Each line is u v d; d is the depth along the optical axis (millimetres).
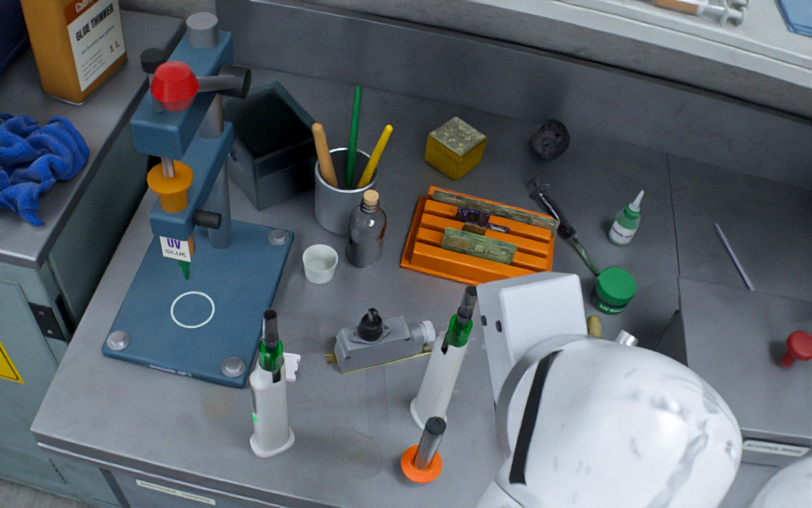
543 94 979
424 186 914
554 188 941
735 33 603
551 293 368
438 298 811
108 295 760
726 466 256
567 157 981
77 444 657
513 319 365
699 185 983
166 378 711
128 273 781
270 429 637
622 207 936
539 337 368
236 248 802
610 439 253
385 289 810
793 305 740
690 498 250
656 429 250
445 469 689
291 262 817
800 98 938
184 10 1003
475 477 687
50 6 735
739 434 264
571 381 286
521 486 272
